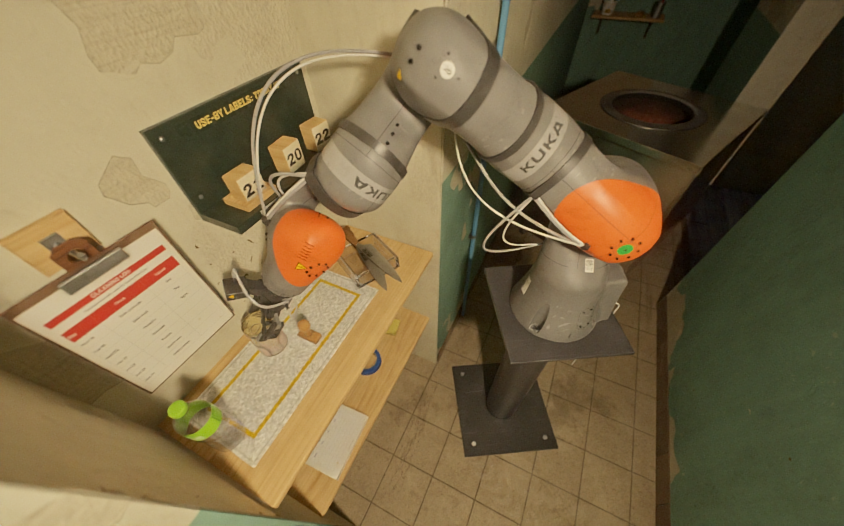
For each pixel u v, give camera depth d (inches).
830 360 32.89
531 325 33.85
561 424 60.16
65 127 17.64
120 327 21.38
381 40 26.07
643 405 62.02
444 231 40.42
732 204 100.79
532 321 33.46
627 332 72.39
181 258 23.43
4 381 16.80
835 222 37.79
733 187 105.38
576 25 107.85
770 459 35.55
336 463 40.57
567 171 20.13
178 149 22.66
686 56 122.00
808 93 83.54
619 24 123.82
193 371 30.37
